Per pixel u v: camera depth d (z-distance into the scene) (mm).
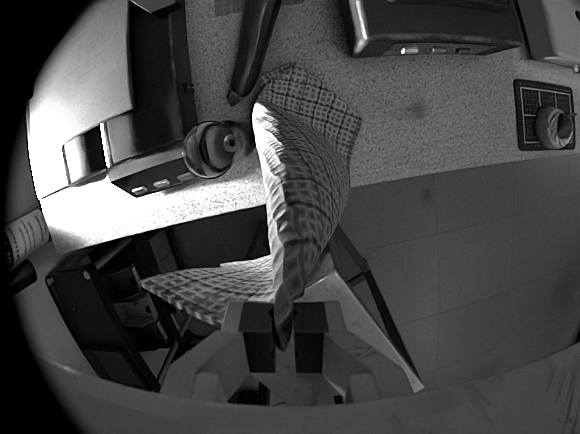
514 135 450
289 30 365
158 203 419
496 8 260
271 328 79
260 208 1333
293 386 650
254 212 1336
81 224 406
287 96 376
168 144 328
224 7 337
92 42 234
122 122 306
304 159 182
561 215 1552
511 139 452
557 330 1914
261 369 82
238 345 74
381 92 409
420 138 436
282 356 615
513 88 423
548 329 1880
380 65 396
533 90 423
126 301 874
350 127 415
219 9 337
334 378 80
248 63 342
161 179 370
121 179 332
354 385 60
